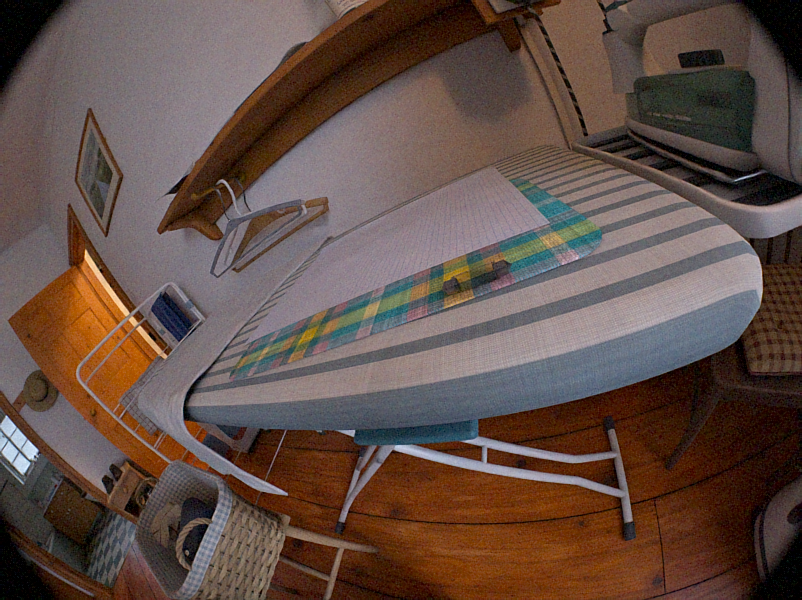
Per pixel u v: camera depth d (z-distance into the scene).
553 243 0.116
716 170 0.088
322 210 0.594
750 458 0.276
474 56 0.382
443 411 0.098
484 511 0.686
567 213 0.130
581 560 0.421
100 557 0.918
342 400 0.115
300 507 0.988
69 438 0.955
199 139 0.569
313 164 0.586
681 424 0.514
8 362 0.600
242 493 1.193
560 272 0.100
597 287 0.083
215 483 0.441
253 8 0.337
